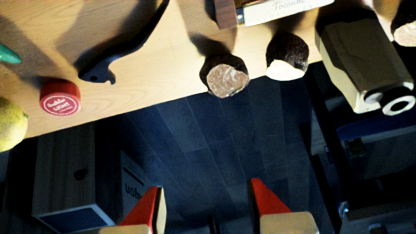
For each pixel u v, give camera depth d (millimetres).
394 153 2976
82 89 515
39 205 1767
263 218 138
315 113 1778
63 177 1828
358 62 435
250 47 498
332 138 1666
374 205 1451
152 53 480
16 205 1870
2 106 469
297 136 2516
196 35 466
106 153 2057
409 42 475
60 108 502
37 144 1944
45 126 570
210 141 2397
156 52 479
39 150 1924
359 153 2096
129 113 2030
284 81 2007
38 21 414
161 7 408
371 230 1508
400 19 465
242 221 3755
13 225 1811
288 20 469
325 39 466
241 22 397
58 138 1948
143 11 425
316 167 2266
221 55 487
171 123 2167
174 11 431
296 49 458
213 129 2287
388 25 503
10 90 495
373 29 451
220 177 2852
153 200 162
